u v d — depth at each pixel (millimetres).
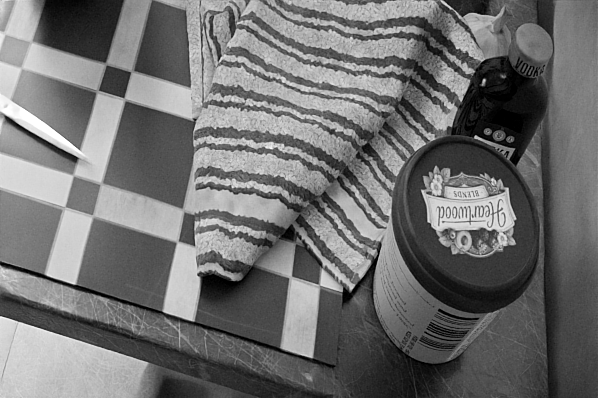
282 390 650
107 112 738
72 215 688
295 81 737
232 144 698
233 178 686
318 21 766
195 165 700
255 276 678
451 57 765
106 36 776
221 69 717
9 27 770
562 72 808
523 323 686
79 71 755
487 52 764
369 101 735
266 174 684
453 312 587
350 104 728
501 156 616
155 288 665
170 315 658
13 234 674
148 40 779
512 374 664
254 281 676
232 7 745
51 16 781
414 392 649
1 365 1424
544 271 711
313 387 643
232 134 700
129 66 763
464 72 752
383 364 657
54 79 748
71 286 662
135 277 668
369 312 677
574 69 778
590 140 714
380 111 737
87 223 686
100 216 690
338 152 713
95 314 653
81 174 706
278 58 742
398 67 749
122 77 757
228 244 666
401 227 589
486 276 572
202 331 655
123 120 735
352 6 779
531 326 685
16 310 664
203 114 711
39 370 1189
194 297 665
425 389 651
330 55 756
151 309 659
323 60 754
